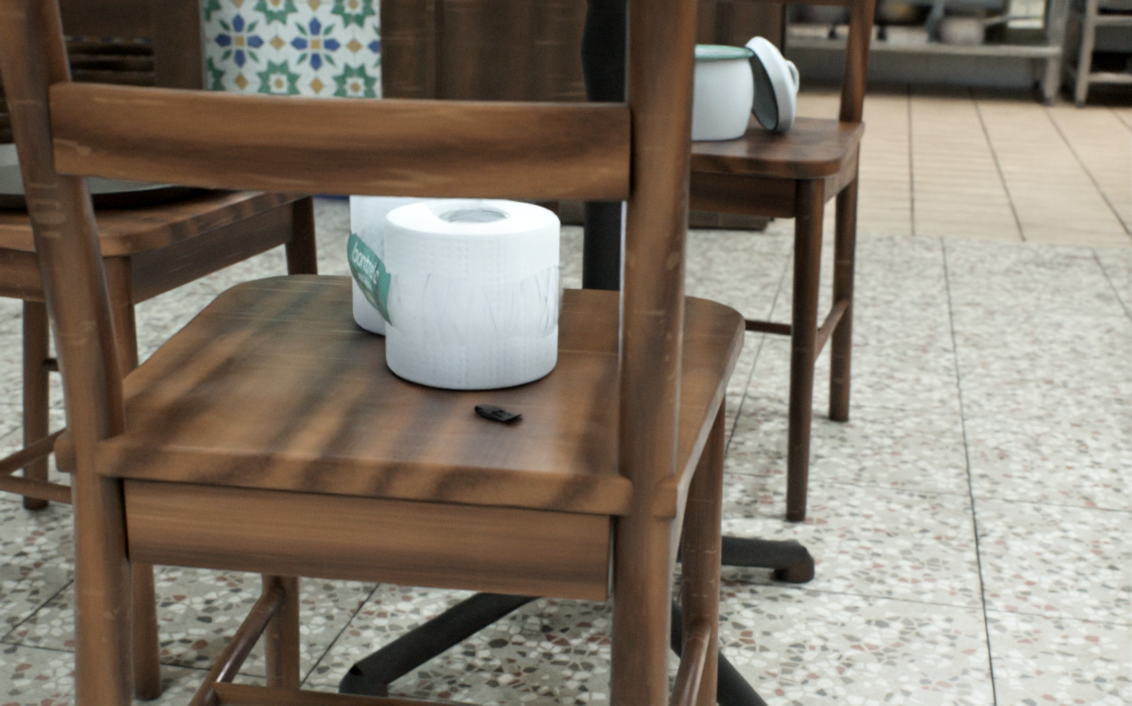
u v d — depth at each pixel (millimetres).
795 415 1801
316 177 691
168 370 919
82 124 716
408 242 872
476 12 3325
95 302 775
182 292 2828
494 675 1461
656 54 664
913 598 1642
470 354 880
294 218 1593
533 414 854
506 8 3320
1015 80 6294
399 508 792
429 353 885
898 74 6390
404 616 1577
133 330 1316
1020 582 1686
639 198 698
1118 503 1915
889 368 2453
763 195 1758
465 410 858
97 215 1347
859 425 2182
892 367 2458
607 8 1336
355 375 916
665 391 745
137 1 3224
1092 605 1634
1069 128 5165
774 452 2068
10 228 1299
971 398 2312
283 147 690
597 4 1338
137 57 3265
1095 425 2203
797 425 1803
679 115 680
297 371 922
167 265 1376
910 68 6373
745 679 1463
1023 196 3935
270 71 3666
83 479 808
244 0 3629
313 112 682
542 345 904
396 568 803
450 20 3332
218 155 697
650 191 694
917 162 4420
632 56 671
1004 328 2700
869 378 2399
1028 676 1480
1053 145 4788
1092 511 1889
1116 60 5723
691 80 679
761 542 1639
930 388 2355
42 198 742
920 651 1525
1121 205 3843
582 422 843
